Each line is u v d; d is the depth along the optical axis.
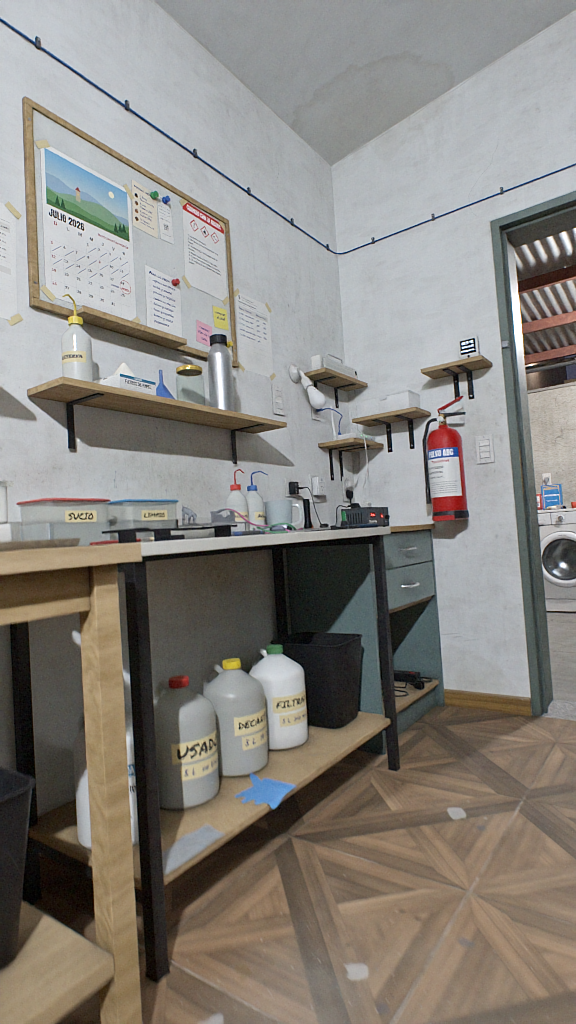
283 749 1.644
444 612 2.498
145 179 1.789
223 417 1.811
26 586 0.800
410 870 1.308
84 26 1.655
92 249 1.601
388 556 2.144
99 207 1.632
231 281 2.091
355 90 2.407
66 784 1.418
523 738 2.050
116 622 0.903
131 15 1.812
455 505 2.315
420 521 2.565
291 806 1.655
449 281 2.488
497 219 2.368
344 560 2.077
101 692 0.870
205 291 1.975
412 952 1.053
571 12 2.199
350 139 2.684
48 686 1.402
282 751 1.638
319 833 1.496
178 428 1.836
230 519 1.708
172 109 1.934
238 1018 0.931
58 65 1.571
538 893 1.195
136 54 1.816
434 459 2.354
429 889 1.234
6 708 1.313
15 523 1.341
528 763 1.837
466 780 1.747
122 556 0.890
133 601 1.055
